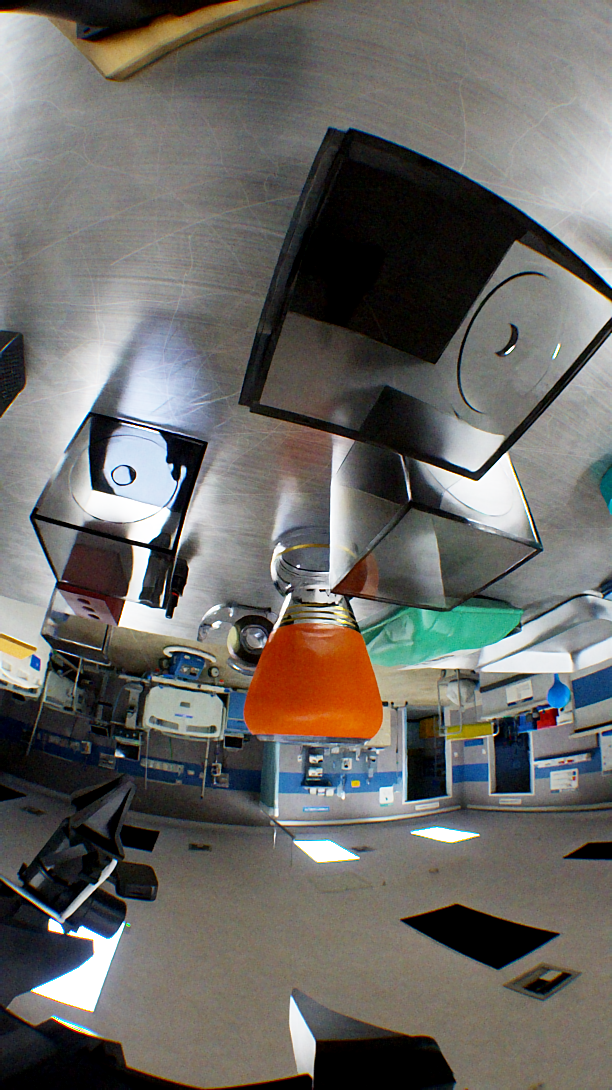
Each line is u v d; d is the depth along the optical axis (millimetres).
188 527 278
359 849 4333
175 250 106
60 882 199
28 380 152
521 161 60
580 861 2073
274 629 249
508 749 7266
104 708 5476
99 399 171
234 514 262
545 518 246
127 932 1258
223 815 5179
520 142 52
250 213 95
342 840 4825
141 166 70
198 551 309
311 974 1119
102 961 821
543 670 551
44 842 2292
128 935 1223
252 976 1054
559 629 369
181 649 3741
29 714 4878
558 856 2443
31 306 114
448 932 1499
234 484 234
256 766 5809
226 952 1306
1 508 257
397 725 6587
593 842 2424
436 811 6094
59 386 159
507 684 3074
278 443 202
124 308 127
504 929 1326
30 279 101
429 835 4743
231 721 5486
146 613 453
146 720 3726
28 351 136
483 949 1140
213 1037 443
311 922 1894
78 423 184
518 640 434
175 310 131
